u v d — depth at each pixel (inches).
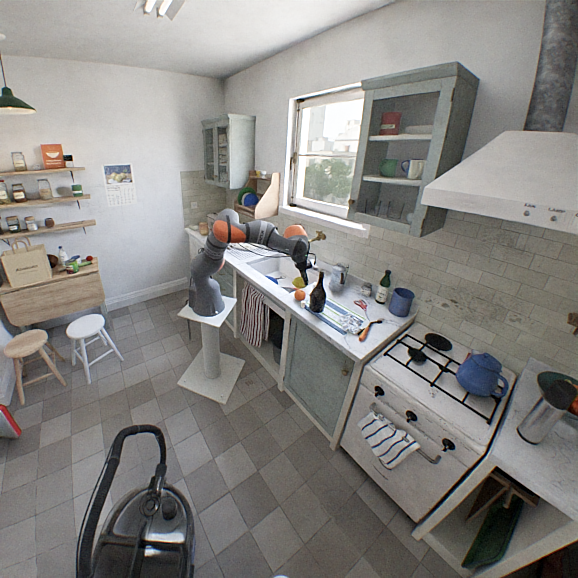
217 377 75.61
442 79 33.24
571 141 24.66
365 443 45.77
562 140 25.44
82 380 73.73
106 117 86.11
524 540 23.97
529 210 25.04
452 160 39.15
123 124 89.84
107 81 82.63
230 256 85.55
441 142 35.24
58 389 70.14
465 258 44.17
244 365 80.65
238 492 47.71
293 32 60.98
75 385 71.86
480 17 34.32
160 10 45.13
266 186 94.05
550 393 24.23
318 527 41.50
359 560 36.03
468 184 30.69
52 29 54.35
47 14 47.61
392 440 37.05
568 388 22.97
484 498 35.94
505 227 38.09
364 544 38.24
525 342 37.49
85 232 94.06
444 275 47.89
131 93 87.92
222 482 49.51
